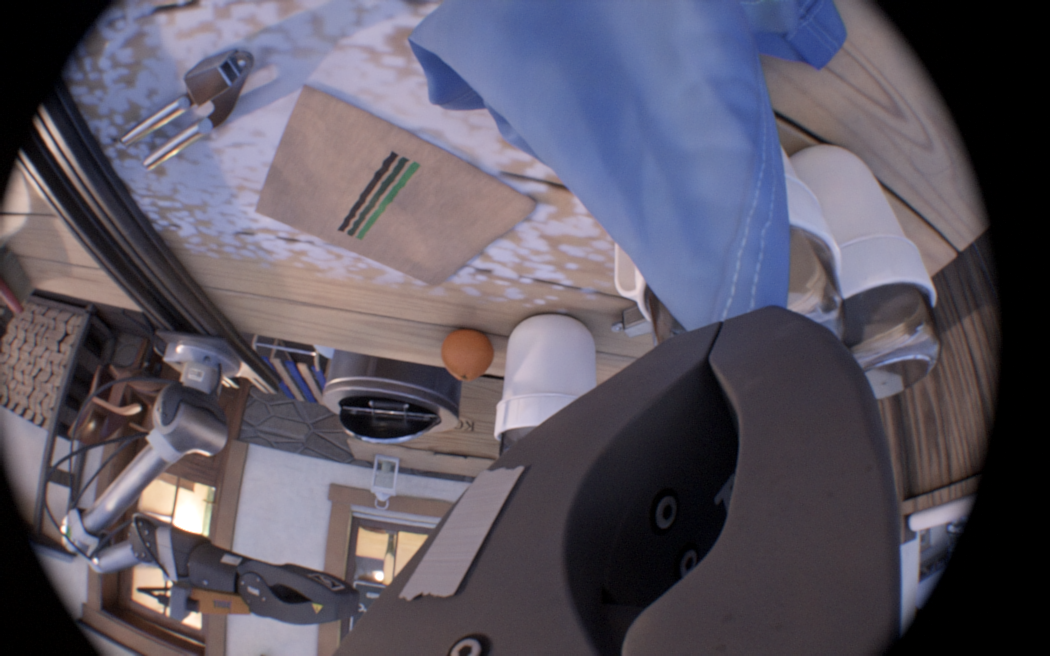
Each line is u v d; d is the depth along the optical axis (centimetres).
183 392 49.1
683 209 11.0
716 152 10.2
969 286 52.9
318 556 242.1
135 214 32.5
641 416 6.6
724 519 7.7
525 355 43.8
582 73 13.2
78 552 41.6
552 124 13.2
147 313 47.5
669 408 6.9
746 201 9.6
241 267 42.5
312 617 36.8
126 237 32.5
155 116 22.1
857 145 21.5
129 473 47.6
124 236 33.0
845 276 17.9
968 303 53.2
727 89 9.6
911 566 314.4
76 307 218.5
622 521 6.1
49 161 23.8
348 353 112.4
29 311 208.1
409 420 120.1
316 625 221.2
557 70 13.4
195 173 29.8
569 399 40.5
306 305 49.1
